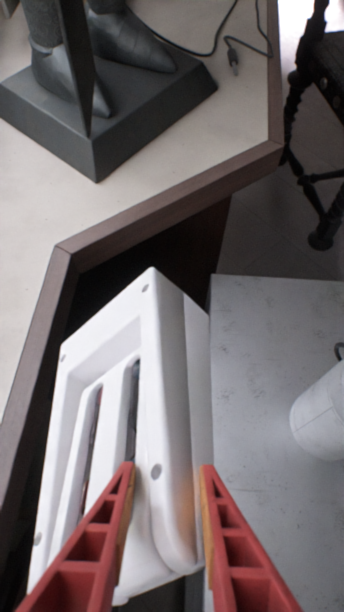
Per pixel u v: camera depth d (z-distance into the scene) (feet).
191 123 1.771
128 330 0.711
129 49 1.654
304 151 5.251
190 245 2.619
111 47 1.670
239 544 0.353
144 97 1.625
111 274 3.063
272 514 1.522
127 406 0.637
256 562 0.328
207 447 0.535
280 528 1.500
